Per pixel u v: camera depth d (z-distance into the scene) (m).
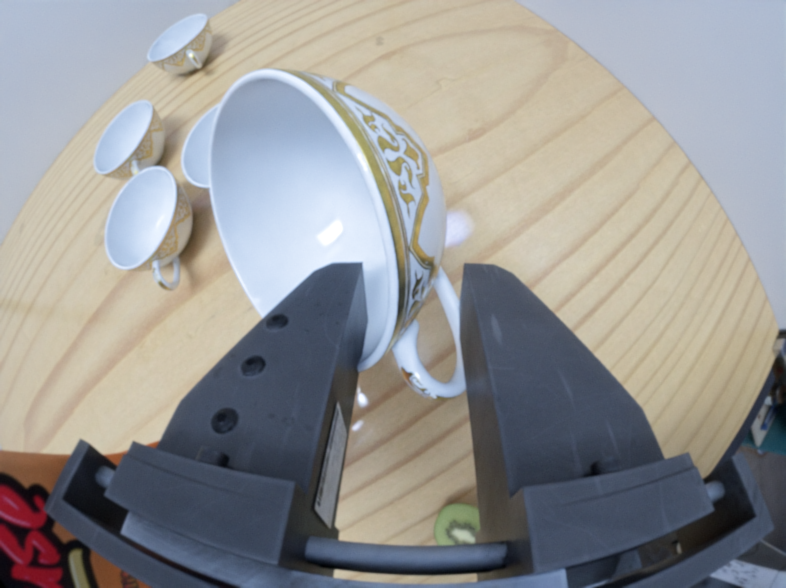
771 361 0.213
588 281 0.246
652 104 0.270
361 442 0.230
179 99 0.311
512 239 0.256
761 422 0.631
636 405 0.051
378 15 0.321
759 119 0.148
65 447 0.229
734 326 0.228
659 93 0.250
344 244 0.144
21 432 0.231
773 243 0.196
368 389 0.238
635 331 0.236
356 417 0.234
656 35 0.199
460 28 0.310
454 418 0.231
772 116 0.131
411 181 0.066
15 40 0.118
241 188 0.120
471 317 0.084
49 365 0.251
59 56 0.202
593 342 0.236
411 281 0.069
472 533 0.179
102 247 0.275
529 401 0.055
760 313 0.227
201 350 0.248
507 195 0.263
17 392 0.244
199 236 0.269
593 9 0.241
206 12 0.336
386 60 0.301
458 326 0.107
